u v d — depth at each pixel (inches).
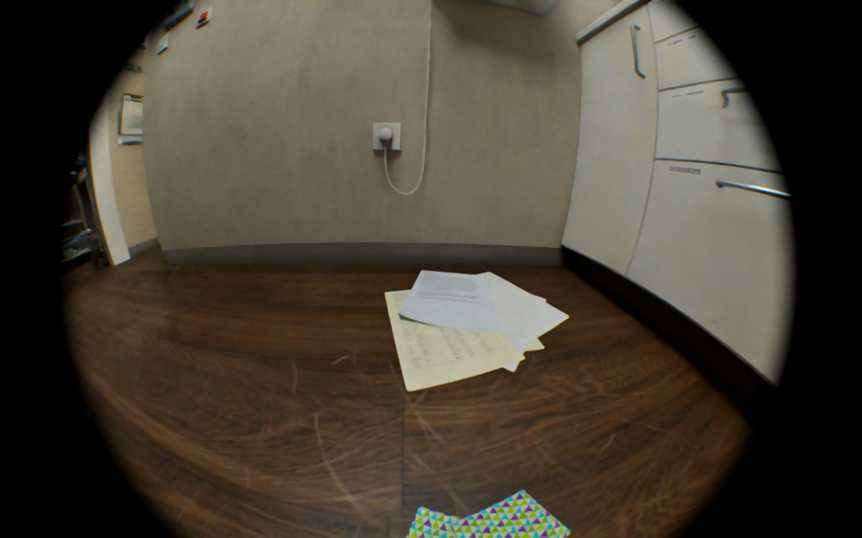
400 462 6.98
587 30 12.66
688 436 4.95
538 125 21.24
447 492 5.83
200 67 12.61
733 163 4.89
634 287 17.68
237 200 22.49
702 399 6.44
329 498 5.13
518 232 27.26
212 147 18.67
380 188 23.89
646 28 6.35
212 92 15.11
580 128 20.84
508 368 12.07
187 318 13.24
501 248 28.05
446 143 22.09
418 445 7.77
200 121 16.54
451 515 4.89
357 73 17.73
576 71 17.57
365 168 22.75
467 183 24.23
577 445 7.00
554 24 14.49
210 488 3.64
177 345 10.12
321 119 19.73
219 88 15.15
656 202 12.66
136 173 25.45
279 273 23.83
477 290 21.62
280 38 13.88
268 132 19.42
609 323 16.03
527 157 23.02
